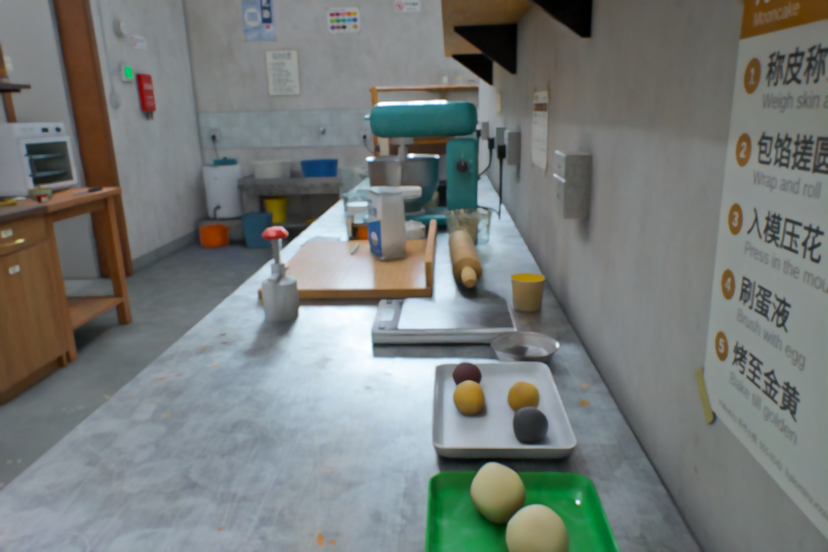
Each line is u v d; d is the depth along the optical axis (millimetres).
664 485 555
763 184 371
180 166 5671
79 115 4426
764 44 369
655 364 572
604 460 586
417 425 659
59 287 3025
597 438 625
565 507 515
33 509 542
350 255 1355
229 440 641
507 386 738
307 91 5943
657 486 545
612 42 708
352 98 5937
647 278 591
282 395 739
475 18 1526
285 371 807
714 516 451
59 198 3081
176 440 645
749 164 387
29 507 545
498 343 852
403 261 1288
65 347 3025
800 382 335
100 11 4419
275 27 5809
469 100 5883
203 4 5792
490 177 2778
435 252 1368
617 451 601
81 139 4470
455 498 530
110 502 546
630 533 487
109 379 2897
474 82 5709
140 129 4956
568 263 980
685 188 495
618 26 683
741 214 398
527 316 990
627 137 652
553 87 1102
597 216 785
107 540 498
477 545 474
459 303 987
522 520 442
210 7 5795
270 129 6048
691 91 481
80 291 4375
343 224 1840
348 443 628
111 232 3502
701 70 463
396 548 477
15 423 2513
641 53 603
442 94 5758
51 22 4226
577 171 820
